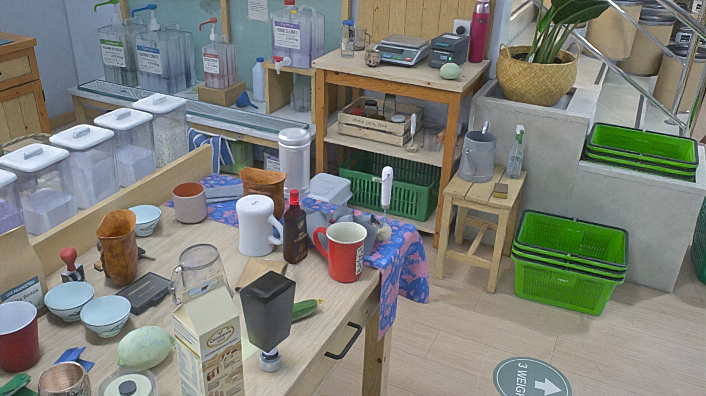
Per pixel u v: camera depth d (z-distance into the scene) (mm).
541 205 2952
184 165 1688
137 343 1071
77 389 979
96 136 1506
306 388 1243
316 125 3129
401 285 1651
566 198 2883
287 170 1570
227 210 1621
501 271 2964
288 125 3252
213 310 907
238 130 3259
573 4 2620
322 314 1259
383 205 1488
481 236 2951
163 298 1289
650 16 4677
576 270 2578
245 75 3754
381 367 1740
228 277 1362
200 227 1544
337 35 3376
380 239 1506
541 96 2853
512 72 2841
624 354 2476
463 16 3046
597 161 2806
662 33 4538
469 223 3099
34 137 2112
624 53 4353
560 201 2902
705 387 2329
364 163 3562
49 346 1152
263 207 1402
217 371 937
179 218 1550
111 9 4030
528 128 2824
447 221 2742
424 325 2594
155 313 1245
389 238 1524
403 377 2324
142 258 1416
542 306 2734
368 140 3128
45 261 1328
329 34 3395
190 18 3756
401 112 3427
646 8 4967
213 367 927
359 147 3076
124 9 3912
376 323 1679
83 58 4325
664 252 2788
